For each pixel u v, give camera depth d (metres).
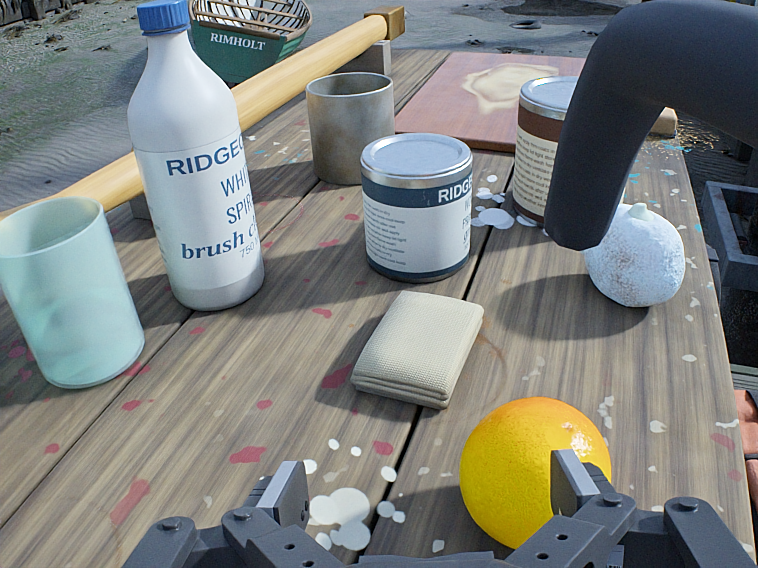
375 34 1.027
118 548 0.301
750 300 2.303
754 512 1.107
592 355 0.414
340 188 0.656
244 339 0.447
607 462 0.265
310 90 0.653
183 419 0.381
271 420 0.378
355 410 0.383
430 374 0.376
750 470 1.146
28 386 0.411
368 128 0.626
